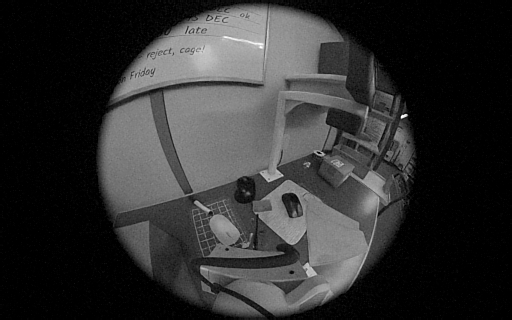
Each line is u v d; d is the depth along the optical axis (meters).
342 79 0.177
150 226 0.122
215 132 0.346
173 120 0.245
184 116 0.259
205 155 0.369
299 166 0.608
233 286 0.051
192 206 0.331
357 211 0.315
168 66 0.141
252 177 0.504
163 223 0.242
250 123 0.401
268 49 0.250
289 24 0.189
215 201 0.364
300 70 0.362
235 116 0.353
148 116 0.190
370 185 0.513
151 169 0.264
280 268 0.087
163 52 0.107
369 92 0.070
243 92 0.316
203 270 0.068
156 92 0.169
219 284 0.057
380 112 0.508
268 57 0.272
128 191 0.221
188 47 0.136
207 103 0.278
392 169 2.292
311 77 0.256
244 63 0.240
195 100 0.252
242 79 0.268
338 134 1.079
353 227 0.256
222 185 0.443
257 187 0.450
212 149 0.373
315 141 0.782
